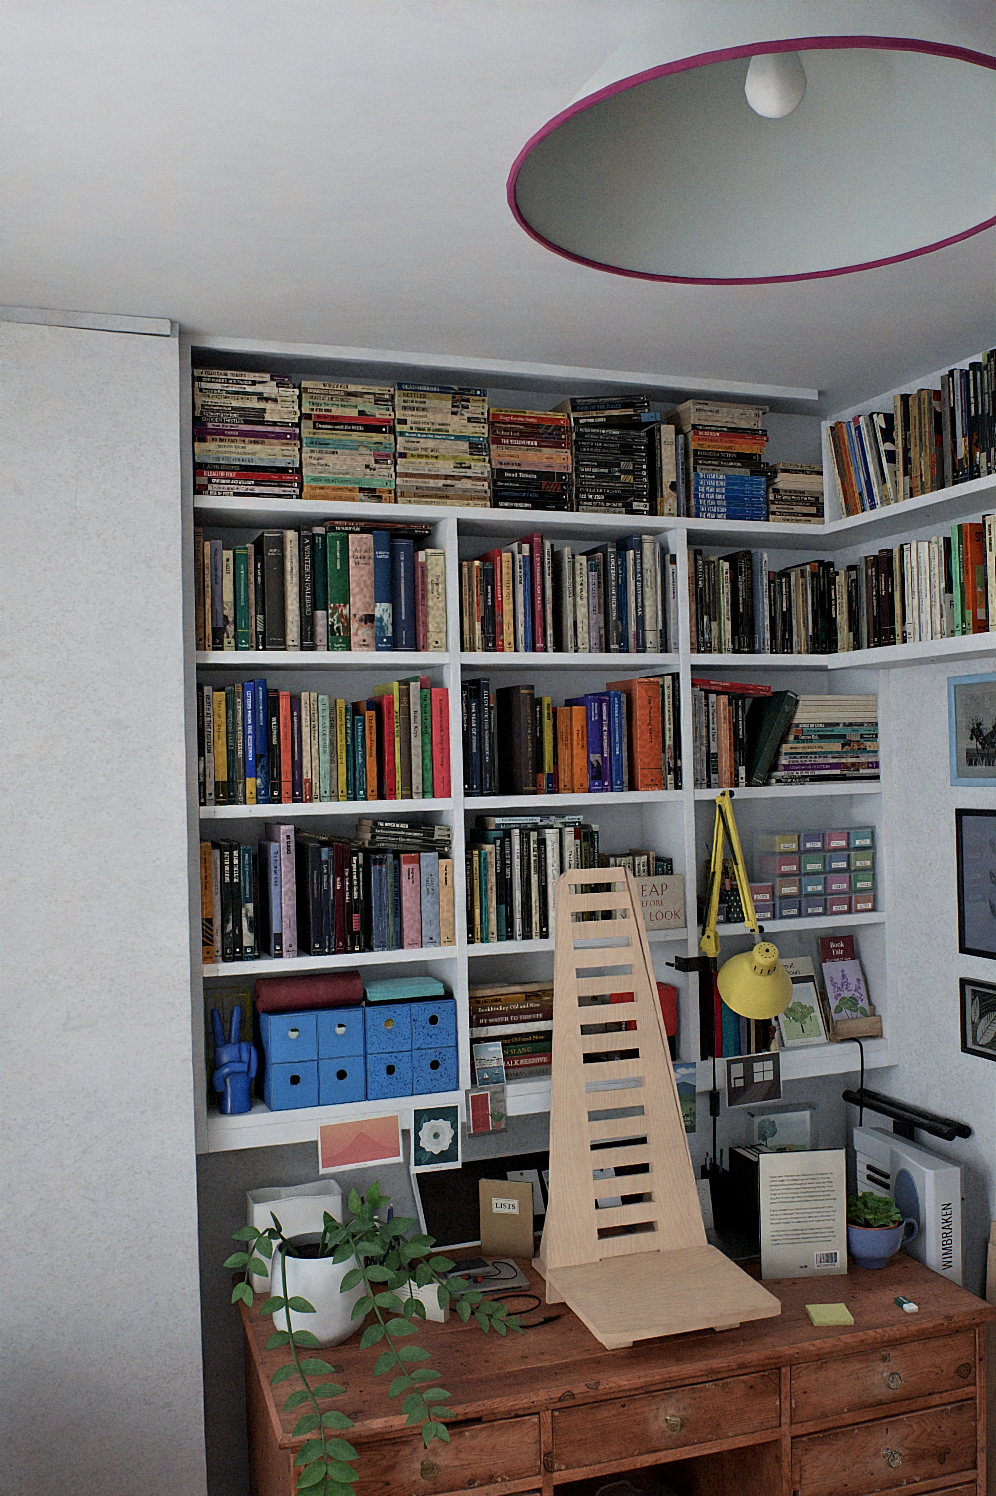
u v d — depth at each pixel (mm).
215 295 2439
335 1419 2108
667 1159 2697
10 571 2423
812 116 1389
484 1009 2883
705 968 3021
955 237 1391
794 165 1427
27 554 2436
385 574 2788
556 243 1402
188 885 2623
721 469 3088
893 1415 2478
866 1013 3233
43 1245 2415
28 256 2218
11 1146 2397
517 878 2887
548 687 3148
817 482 3179
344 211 2079
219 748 2656
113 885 2486
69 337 2475
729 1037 3067
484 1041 2879
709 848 3292
